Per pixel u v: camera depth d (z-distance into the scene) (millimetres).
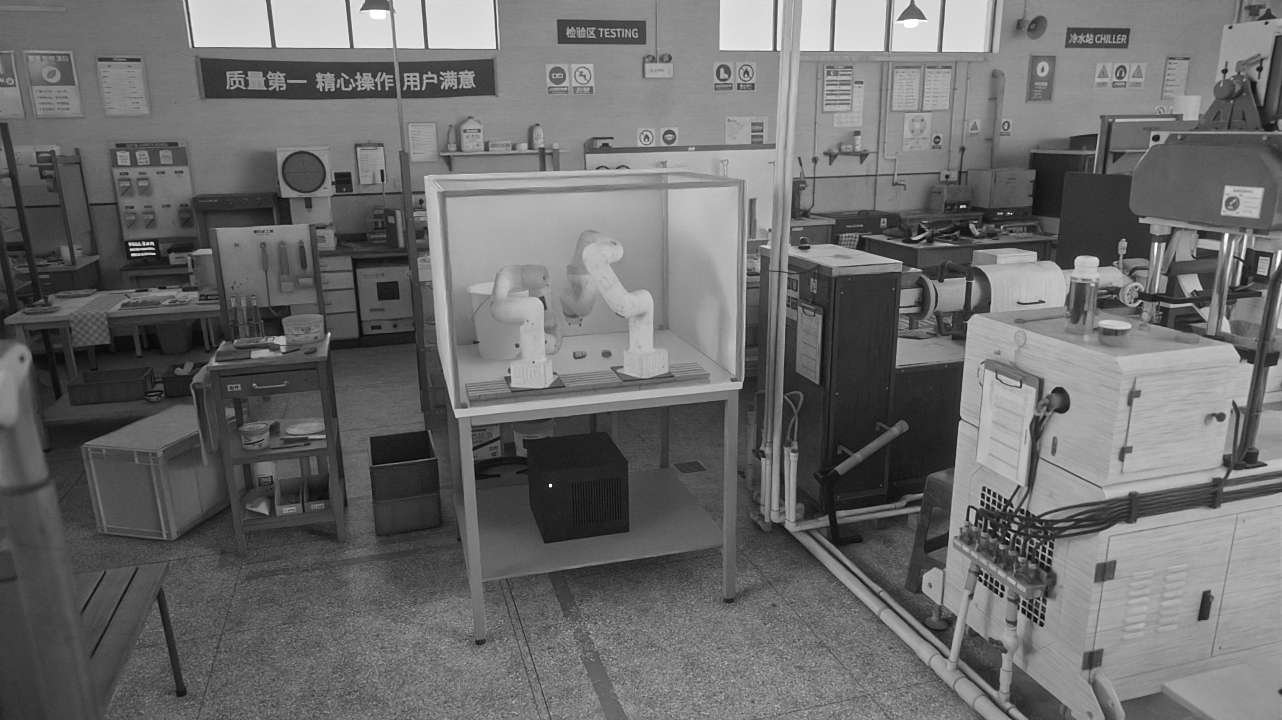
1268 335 2271
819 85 8258
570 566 3060
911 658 2886
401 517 3824
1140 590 2376
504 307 2789
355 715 2654
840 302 3545
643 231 3663
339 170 7242
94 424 5348
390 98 7214
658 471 3877
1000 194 8614
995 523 2502
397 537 3803
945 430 3924
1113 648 2407
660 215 3665
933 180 8867
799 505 3791
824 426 3676
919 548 3236
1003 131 8949
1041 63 8874
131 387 5115
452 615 3188
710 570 3476
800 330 3785
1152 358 2203
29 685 1109
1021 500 2514
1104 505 2261
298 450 3608
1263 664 1647
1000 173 8553
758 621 3116
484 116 7462
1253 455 2363
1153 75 9306
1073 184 5337
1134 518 2278
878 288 3580
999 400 2574
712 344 3263
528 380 2812
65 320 4754
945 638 2994
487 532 3323
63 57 6493
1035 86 8922
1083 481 2320
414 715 2650
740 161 5573
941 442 3934
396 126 7282
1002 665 2579
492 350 3328
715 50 7888
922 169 8799
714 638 3018
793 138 3261
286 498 3863
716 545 3199
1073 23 8869
